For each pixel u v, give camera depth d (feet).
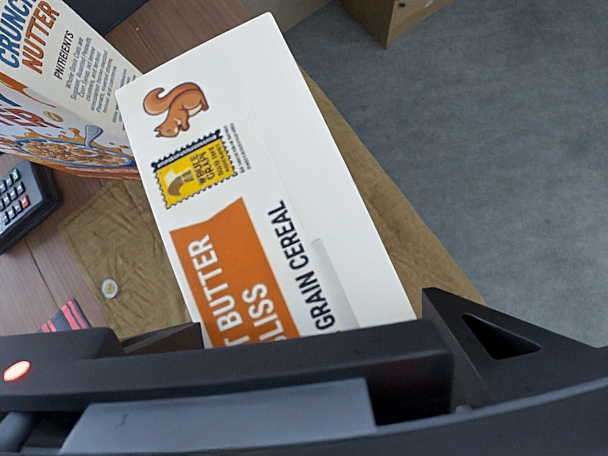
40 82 0.560
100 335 0.180
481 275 4.025
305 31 4.611
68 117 0.682
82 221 1.444
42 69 0.559
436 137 4.259
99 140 0.847
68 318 1.405
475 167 4.166
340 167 0.323
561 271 3.918
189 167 0.339
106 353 0.178
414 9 3.994
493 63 4.276
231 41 0.351
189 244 0.331
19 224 1.365
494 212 4.084
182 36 1.491
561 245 3.949
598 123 4.040
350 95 4.439
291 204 0.325
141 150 0.348
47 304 1.429
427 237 1.270
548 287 3.917
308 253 0.316
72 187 1.473
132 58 1.510
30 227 1.437
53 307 1.424
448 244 4.108
